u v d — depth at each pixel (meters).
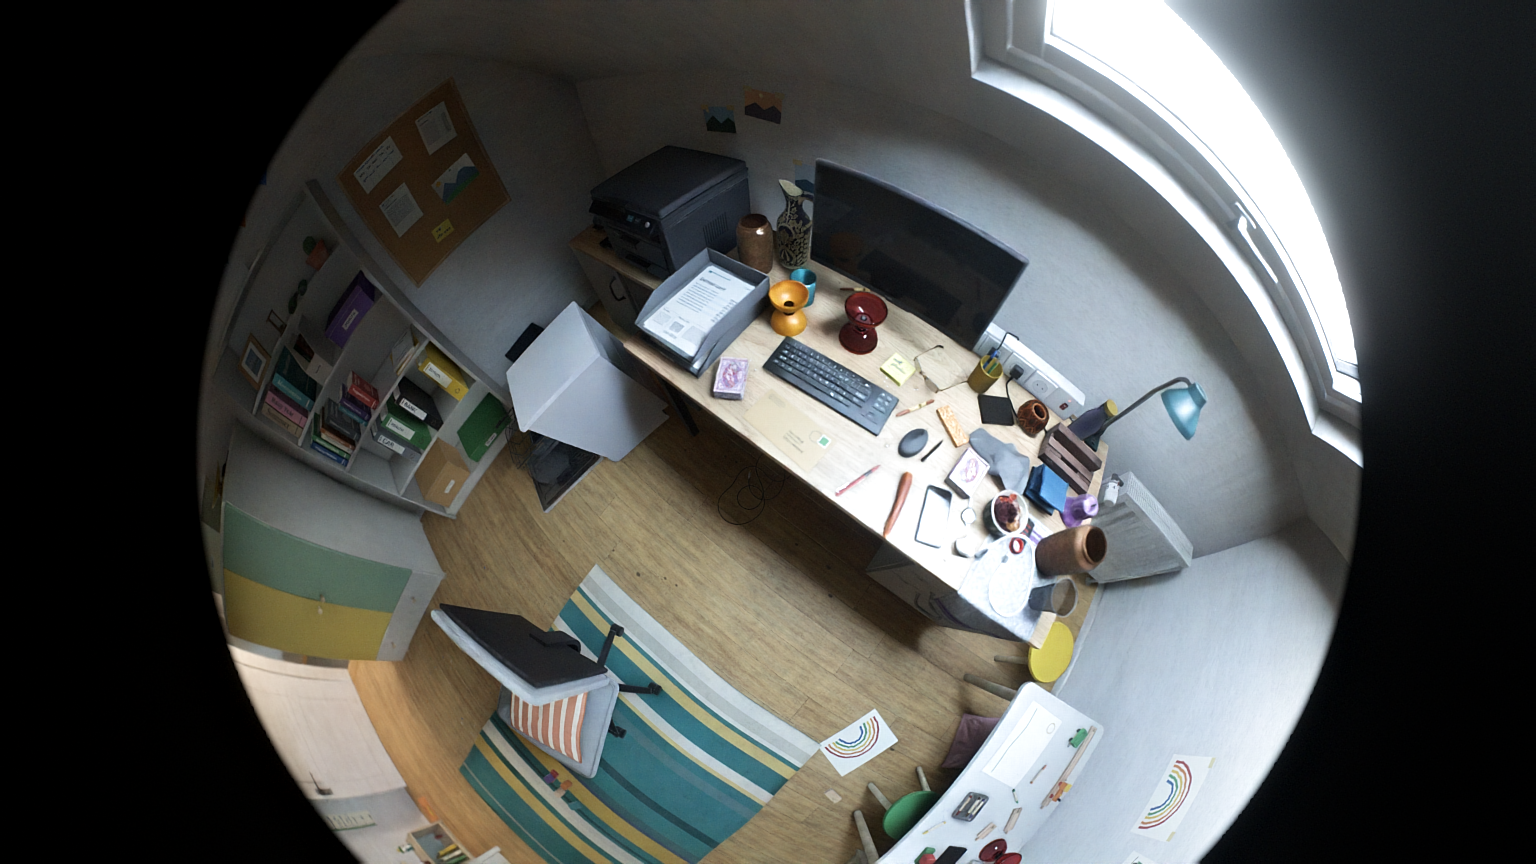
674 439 1.730
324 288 0.493
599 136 1.254
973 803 0.703
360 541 0.873
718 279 1.040
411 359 0.965
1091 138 0.302
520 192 1.190
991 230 0.733
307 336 0.442
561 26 0.401
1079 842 0.382
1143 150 0.247
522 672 0.583
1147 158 0.249
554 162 1.224
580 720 0.847
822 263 0.970
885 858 0.645
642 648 1.376
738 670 1.353
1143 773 0.397
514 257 1.408
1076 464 0.832
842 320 1.056
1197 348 0.455
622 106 1.014
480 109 0.689
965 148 0.593
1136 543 0.920
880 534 0.830
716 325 0.908
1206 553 0.706
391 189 0.578
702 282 1.038
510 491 1.640
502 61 0.561
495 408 1.638
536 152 1.101
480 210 1.062
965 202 0.719
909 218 0.673
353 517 0.902
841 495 0.866
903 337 1.033
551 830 0.931
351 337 0.640
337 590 0.668
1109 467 0.969
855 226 0.787
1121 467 0.920
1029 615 0.732
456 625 0.612
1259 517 0.403
